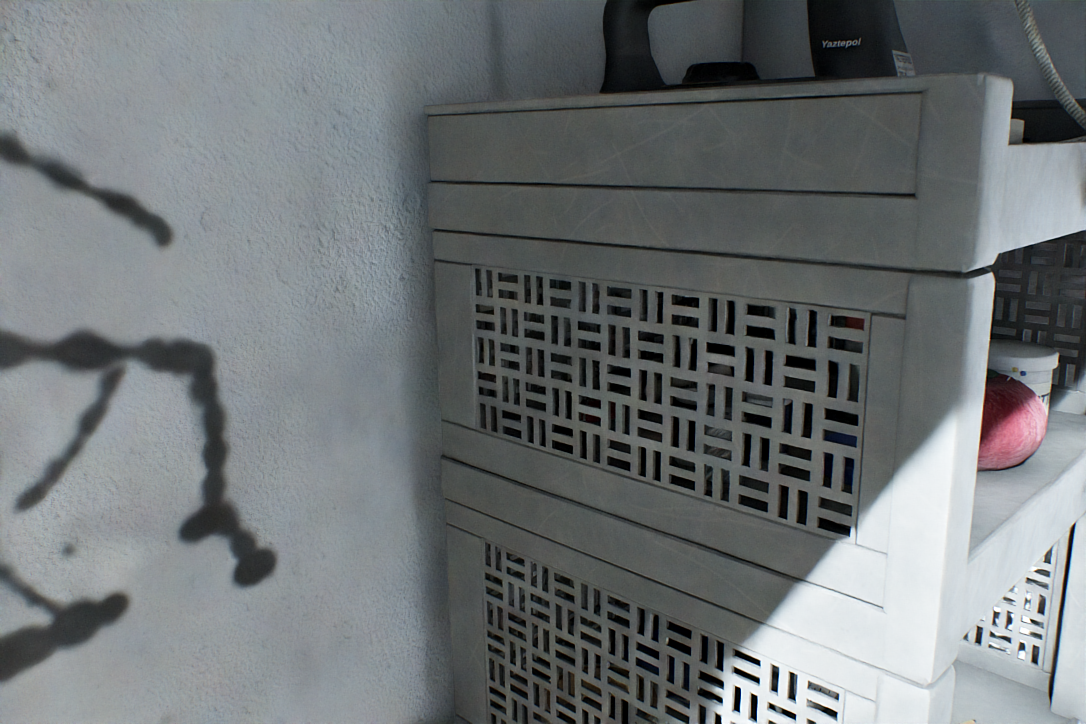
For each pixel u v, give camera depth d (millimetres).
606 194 479
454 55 644
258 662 604
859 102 378
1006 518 473
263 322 570
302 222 578
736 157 423
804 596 438
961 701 699
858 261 389
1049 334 663
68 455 496
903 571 399
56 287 480
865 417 401
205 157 527
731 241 431
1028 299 668
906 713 411
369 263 619
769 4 863
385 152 615
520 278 539
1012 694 706
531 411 554
